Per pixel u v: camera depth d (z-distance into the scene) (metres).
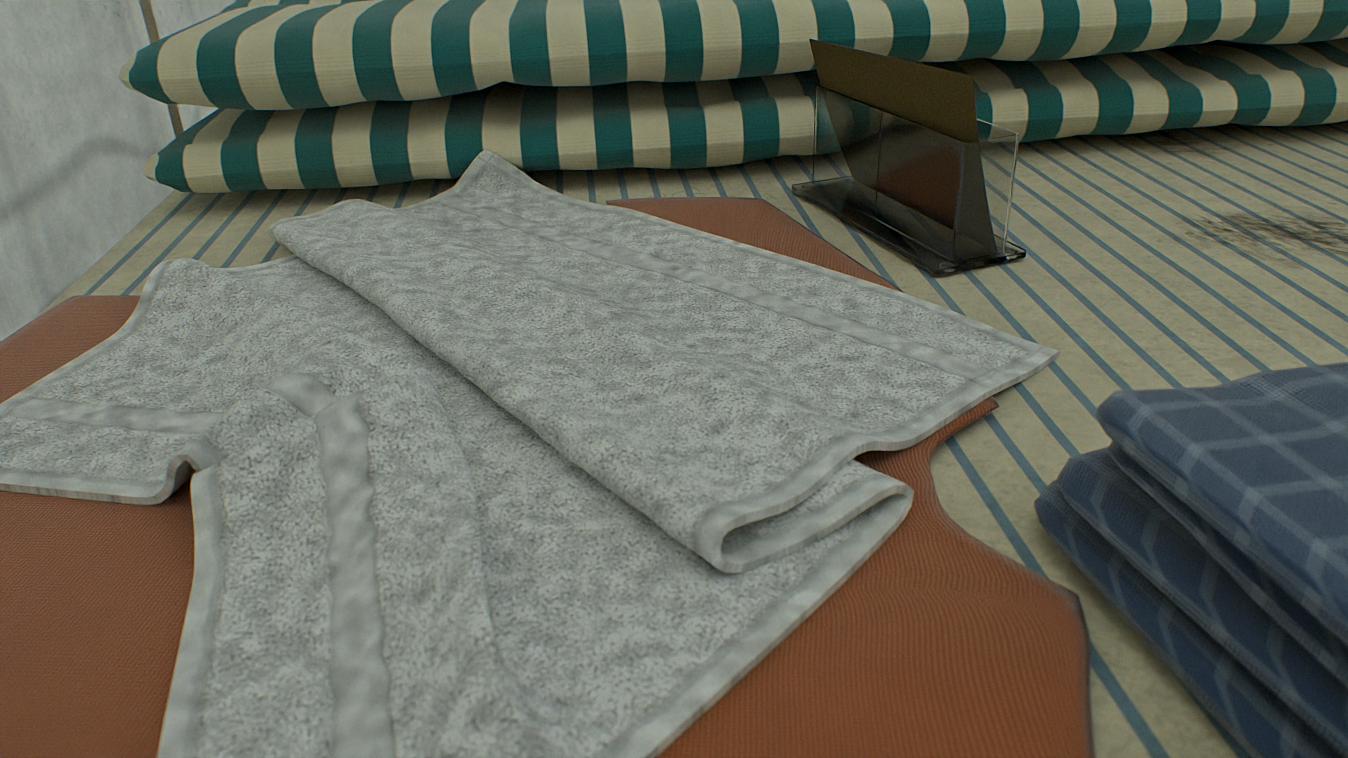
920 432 0.392
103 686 0.294
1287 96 0.724
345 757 0.263
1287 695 0.254
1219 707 0.269
